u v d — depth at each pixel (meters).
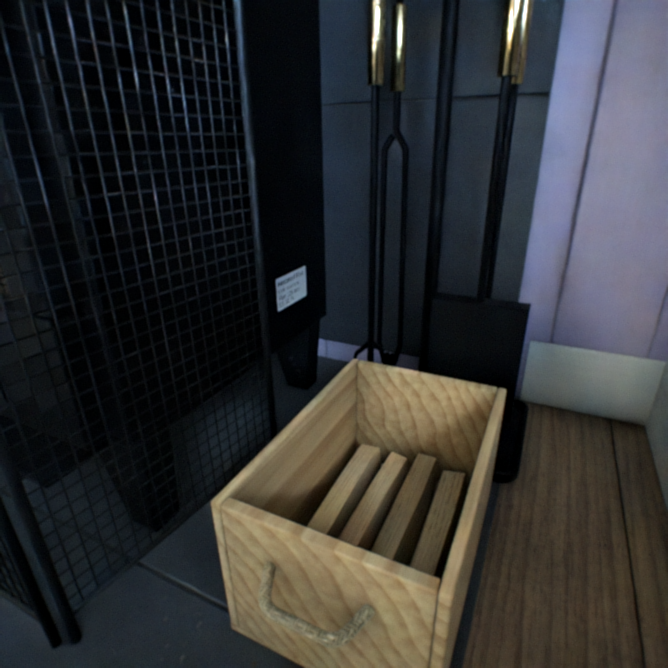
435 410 0.450
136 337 0.324
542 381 0.622
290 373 0.676
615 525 0.435
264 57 0.435
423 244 0.603
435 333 0.496
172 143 0.351
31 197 0.283
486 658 0.324
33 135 0.284
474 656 0.325
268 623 0.314
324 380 0.703
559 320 0.590
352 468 0.449
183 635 0.337
